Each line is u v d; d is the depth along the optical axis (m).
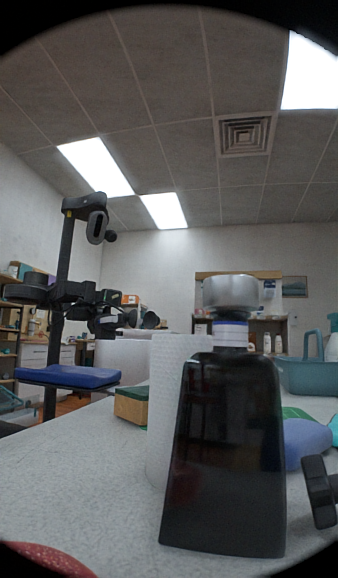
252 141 2.620
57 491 0.198
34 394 2.809
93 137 2.659
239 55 1.708
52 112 2.313
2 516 0.151
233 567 0.123
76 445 0.301
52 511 0.170
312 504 0.144
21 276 2.914
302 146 2.615
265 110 2.213
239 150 2.778
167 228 4.886
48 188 3.541
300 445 0.253
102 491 0.206
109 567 0.121
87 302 0.691
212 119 2.378
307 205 3.795
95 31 1.533
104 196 0.928
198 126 2.480
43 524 0.153
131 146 2.807
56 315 0.913
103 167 3.180
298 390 0.677
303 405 0.557
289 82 1.880
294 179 3.206
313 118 2.224
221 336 0.172
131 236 5.080
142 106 2.263
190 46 1.669
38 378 0.604
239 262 4.490
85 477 0.227
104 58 1.778
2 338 2.751
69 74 1.909
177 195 3.758
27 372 0.615
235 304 0.165
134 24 1.493
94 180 3.460
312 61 1.634
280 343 2.052
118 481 0.225
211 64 1.812
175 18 1.439
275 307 2.343
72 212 0.989
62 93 2.100
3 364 2.666
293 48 1.557
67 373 0.591
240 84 1.971
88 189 3.694
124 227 4.939
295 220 4.300
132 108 2.287
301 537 0.145
